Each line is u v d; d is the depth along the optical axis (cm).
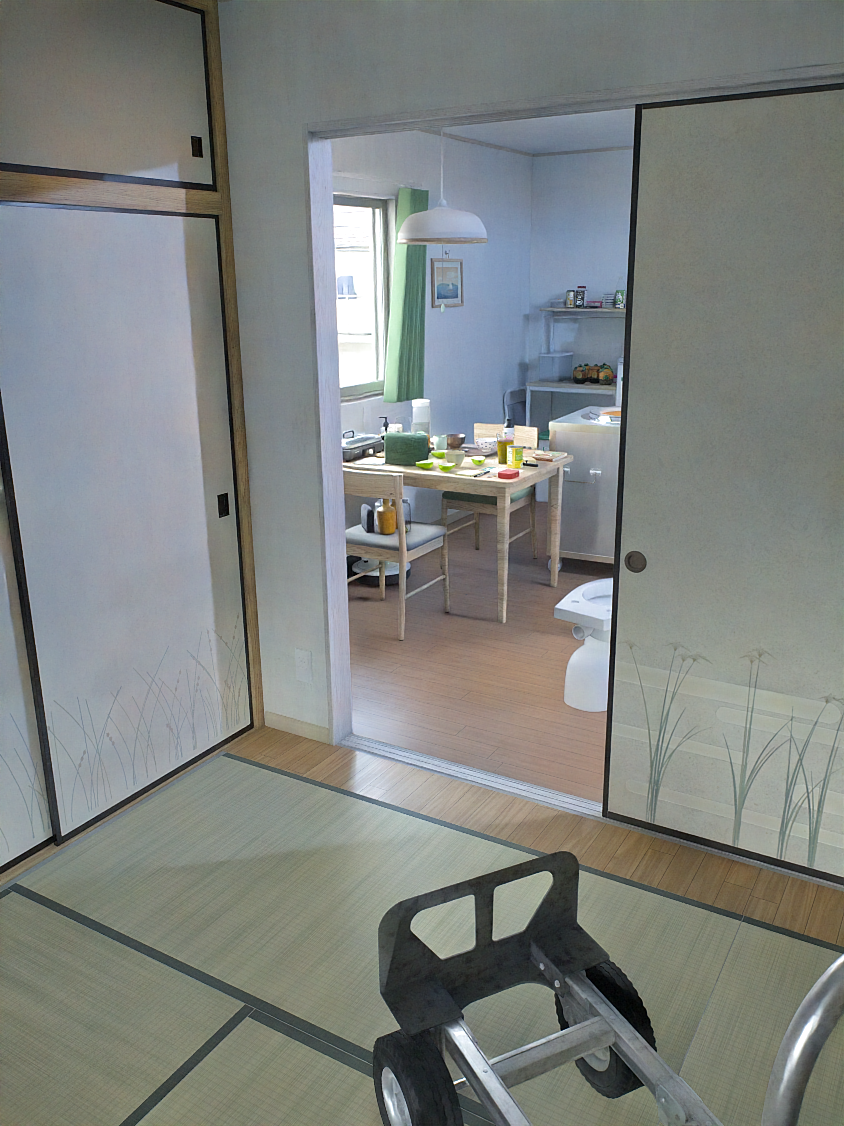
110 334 266.5
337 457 311.6
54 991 219.8
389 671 395.5
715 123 223.5
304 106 276.2
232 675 332.0
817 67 207.1
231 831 282.5
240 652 334.0
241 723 339.9
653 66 224.9
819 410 227.5
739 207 225.4
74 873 263.4
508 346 671.6
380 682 384.9
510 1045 202.8
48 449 254.0
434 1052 169.8
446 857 268.6
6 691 256.2
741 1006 212.8
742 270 228.5
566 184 655.7
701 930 237.5
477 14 243.4
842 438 226.4
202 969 226.2
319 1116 186.2
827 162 213.6
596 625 343.6
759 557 243.6
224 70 287.3
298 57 273.2
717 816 267.9
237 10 279.7
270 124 283.7
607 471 494.7
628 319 245.5
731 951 230.0
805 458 231.8
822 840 253.8
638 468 254.3
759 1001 214.2
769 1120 87.4
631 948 231.5
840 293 218.9
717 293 232.8
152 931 239.6
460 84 250.4
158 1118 186.2
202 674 318.6
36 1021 211.0
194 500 304.1
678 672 263.1
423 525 450.9
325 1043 203.9
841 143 211.3
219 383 306.8
